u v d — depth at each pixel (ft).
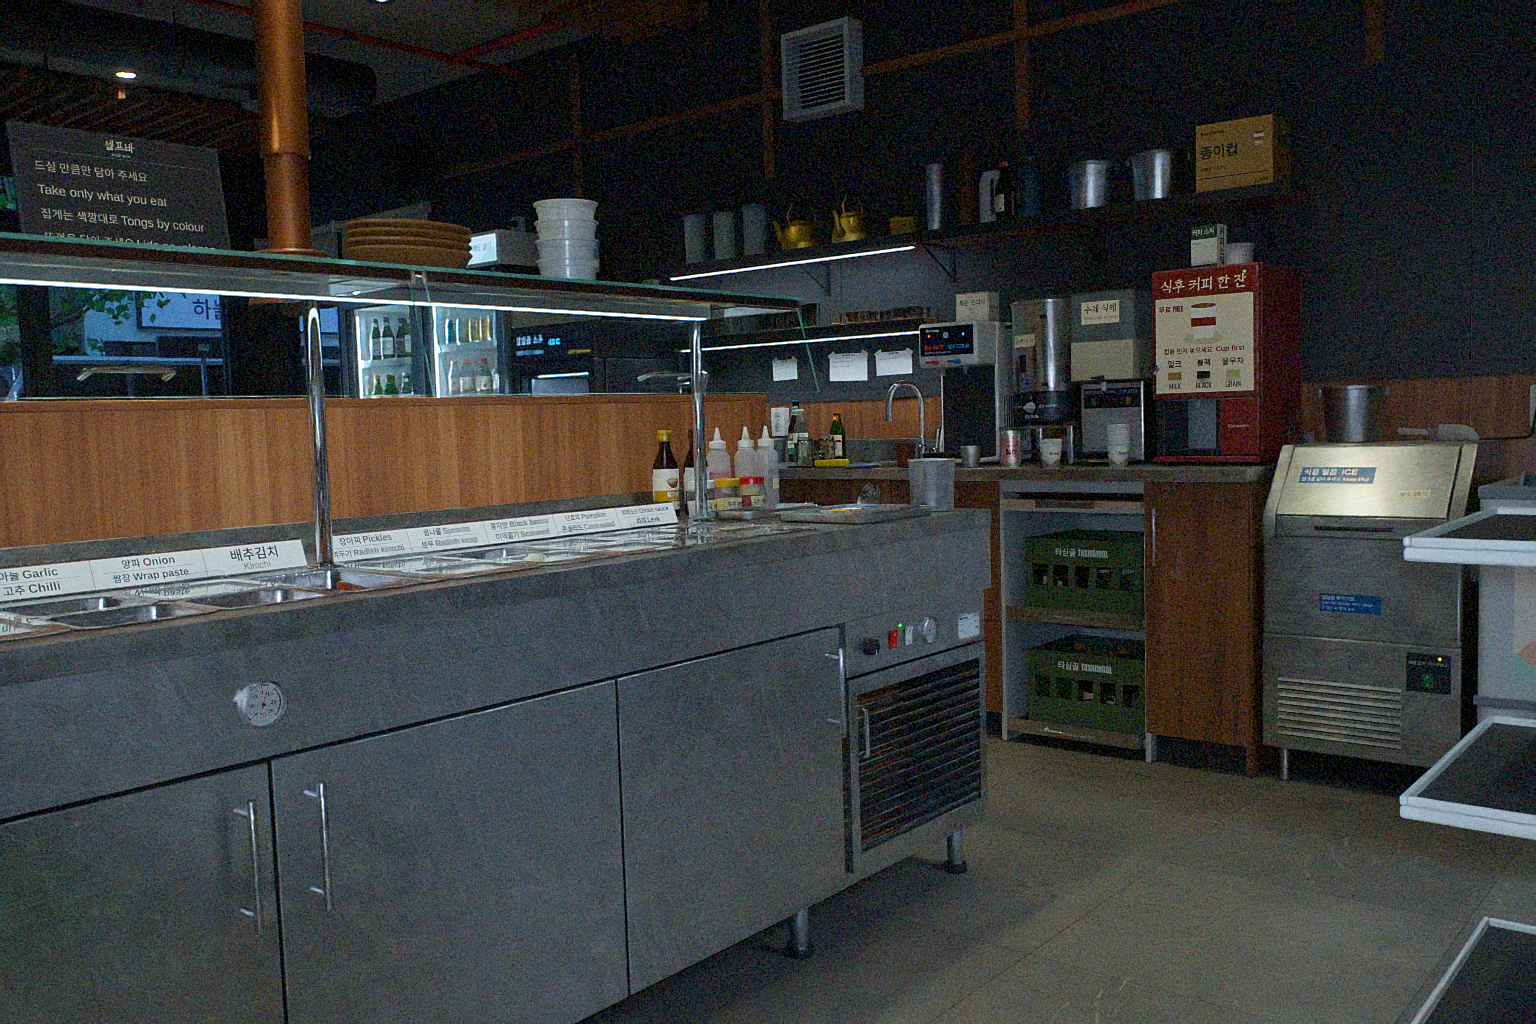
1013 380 14.581
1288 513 11.783
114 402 7.018
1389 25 12.612
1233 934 8.613
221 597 5.857
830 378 17.402
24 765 4.623
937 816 9.369
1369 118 12.800
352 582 6.756
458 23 18.862
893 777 8.917
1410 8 12.479
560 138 20.503
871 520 8.738
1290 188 12.779
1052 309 14.074
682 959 7.266
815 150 17.266
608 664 6.809
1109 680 13.371
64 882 4.713
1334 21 12.937
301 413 7.873
